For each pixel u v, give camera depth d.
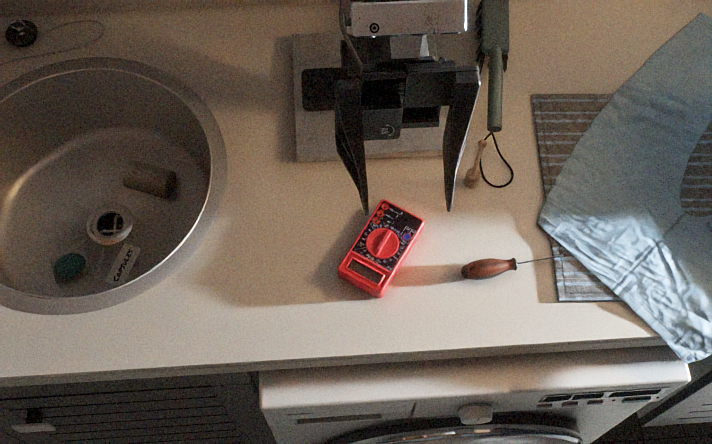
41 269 1.248
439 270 1.091
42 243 1.267
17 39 1.231
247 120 1.191
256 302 1.066
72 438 1.453
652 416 1.680
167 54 1.241
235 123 1.188
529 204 1.138
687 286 1.081
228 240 1.105
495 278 1.088
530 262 1.099
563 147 1.176
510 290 1.080
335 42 1.236
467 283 1.084
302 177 1.150
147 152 1.344
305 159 1.153
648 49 1.264
